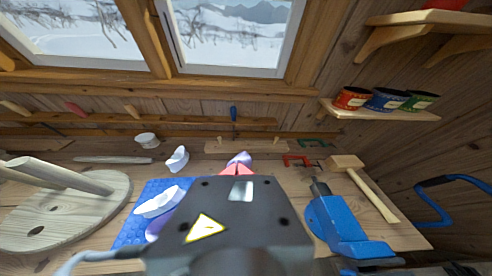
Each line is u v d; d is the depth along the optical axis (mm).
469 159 684
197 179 138
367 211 464
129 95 502
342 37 393
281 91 483
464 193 695
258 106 593
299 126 717
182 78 496
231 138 737
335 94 558
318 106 608
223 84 471
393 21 299
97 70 491
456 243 716
